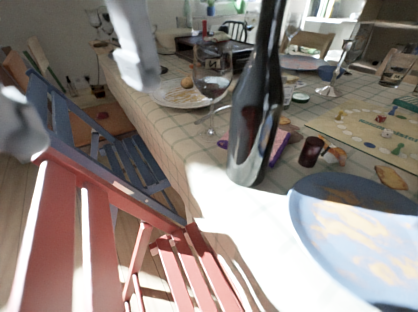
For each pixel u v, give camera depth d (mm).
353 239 262
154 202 780
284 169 380
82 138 975
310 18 2254
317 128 488
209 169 376
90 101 1360
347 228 274
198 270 517
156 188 779
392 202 303
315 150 354
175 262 533
